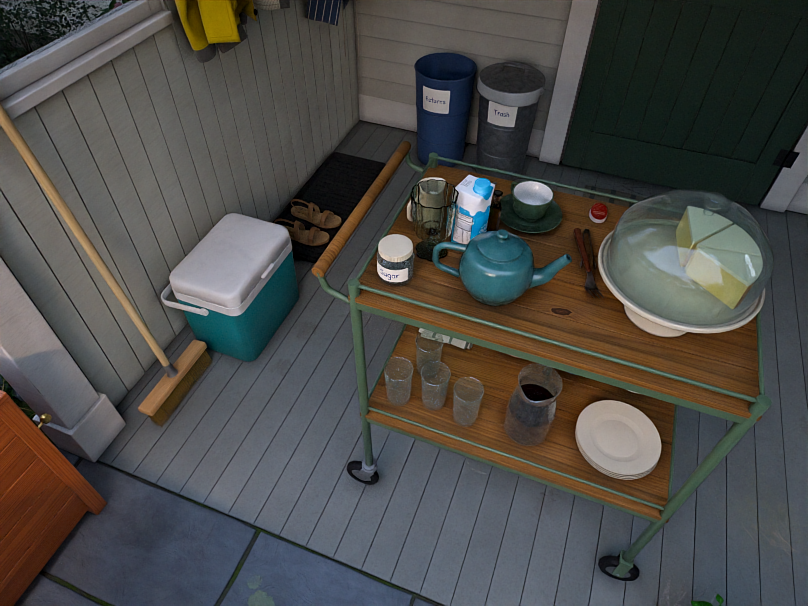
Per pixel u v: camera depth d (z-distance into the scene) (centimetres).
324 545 155.4
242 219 196.6
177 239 190.3
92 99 144.0
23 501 134.0
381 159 281.6
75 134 142.1
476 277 99.3
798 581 149.8
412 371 146.2
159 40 159.5
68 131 140.0
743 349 98.7
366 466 157.4
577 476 127.0
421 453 174.1
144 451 174.1
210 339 194.8
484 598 146.6
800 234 244.8
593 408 134.7
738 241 93.1
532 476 128.8
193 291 176.1
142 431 178.7
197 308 180.8
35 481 135.8
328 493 165.4
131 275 174.4
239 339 187.3
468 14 247.9
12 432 125.7
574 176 272.8
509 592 147.6
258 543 155.7
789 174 241.8
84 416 162.8
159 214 178.7
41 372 144.7
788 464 172.4
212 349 199.8
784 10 203.2
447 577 150.0
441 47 262.1
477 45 255.7
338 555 153.6
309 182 265.0
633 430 131.8
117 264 167.6
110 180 156.6
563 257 98.5
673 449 128.6
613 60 236.6
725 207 257.2
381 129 300.6
